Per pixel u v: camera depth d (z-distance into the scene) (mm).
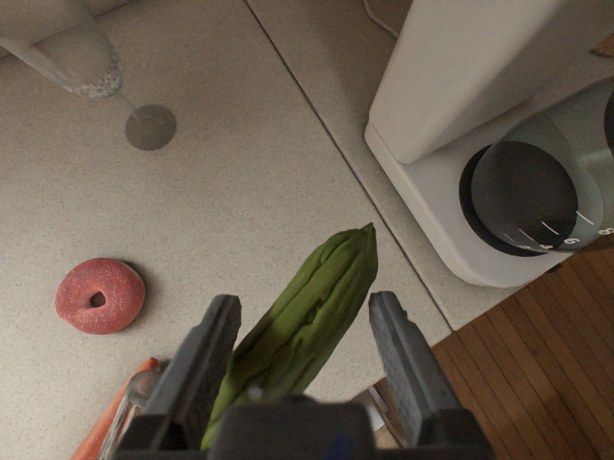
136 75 363
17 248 319
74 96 356
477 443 59
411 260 328
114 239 324
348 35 381
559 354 1183
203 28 378
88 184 335
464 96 184
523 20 130
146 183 337
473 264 283
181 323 309
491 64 156
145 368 280
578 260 1259
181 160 343
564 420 1136
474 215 289
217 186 338
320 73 369
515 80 201
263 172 342
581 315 1215
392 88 241
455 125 235
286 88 364
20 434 285
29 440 284
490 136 310
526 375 1165
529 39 139
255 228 330
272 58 372
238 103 359
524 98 296
